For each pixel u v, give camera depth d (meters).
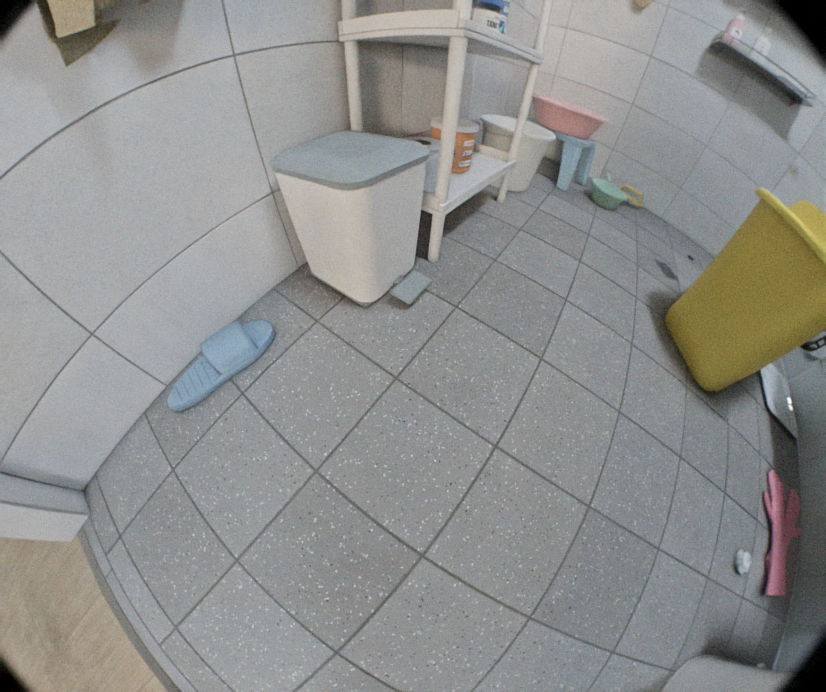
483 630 0.239
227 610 0.232
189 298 0.382
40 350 0.170
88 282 0.212
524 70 0.775
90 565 0.201
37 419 0.178
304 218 0.397
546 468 0.364
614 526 0.304
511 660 0.208
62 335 0.198
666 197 0.827
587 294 0.566
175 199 0.272
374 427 0.399
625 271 0.632
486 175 0.552
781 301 0.200
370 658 0.217
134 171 0.198
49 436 0.201
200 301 0.405
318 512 0.329
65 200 0.138
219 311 0.454
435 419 0.408
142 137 0.180
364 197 0.310
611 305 0.552
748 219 0.243
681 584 0.221
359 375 0.445
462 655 0.219
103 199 0.182
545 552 0.296
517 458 0.374
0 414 0.116
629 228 0.789
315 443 0.383
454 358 0.465
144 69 0.124
